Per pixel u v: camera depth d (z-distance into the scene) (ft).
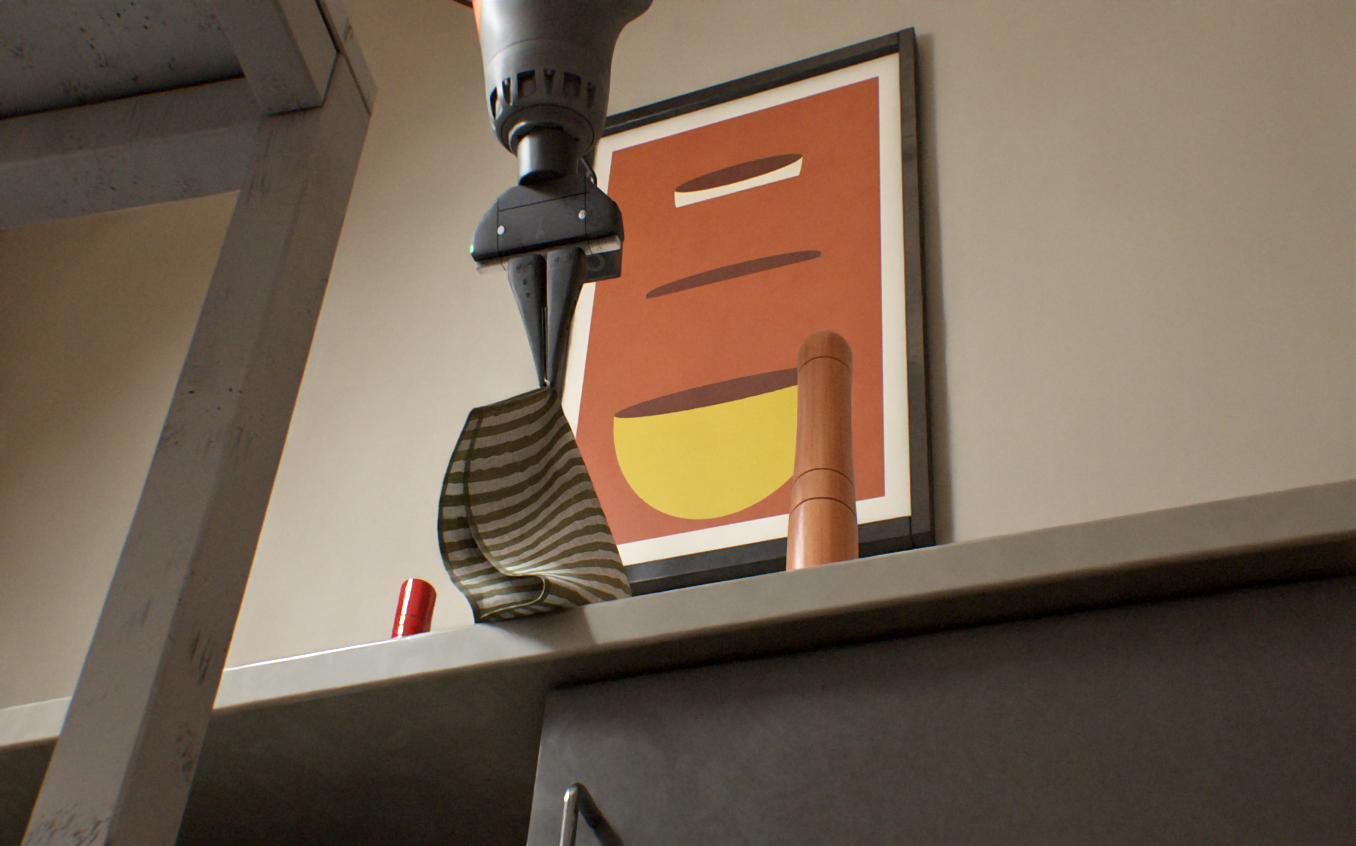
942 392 5.095
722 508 5.131
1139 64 5.589
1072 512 4.645
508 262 3.527
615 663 2.865
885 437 5.029
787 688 2.713
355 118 1.999
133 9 1.970
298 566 5.840
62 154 2.023
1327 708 2.333
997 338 5.133
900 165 5.723
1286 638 2.417
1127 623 2.531
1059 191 5.395
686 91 6.555
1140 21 5.710
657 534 5.178
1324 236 4.857
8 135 2.082
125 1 1.962
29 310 7.591
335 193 1.921
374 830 3.431
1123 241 5.157
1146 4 5.748
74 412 6.968
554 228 3.498
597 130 3.622
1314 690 2.355
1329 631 2.398
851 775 2.570
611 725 2.816
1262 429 4.557
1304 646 2.399
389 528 5.763
